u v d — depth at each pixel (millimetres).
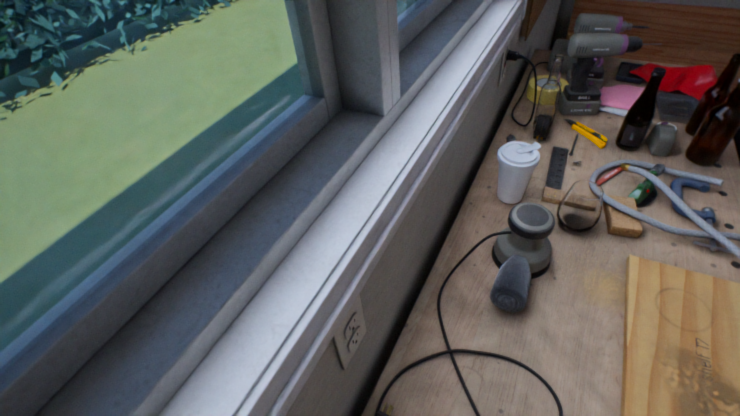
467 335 736
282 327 394
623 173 1024
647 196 952
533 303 772
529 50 1621
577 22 1218
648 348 668
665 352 660
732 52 2141
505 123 1241
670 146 1033
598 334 714
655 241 855
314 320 412
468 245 894
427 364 703
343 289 461
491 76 1006
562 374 668
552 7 2070
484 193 1015
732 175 983
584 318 739
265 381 360
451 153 826
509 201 969
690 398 604
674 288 746
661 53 2116
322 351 436
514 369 682
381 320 683
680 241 849
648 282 761
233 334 393
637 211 865
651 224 852
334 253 459
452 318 765
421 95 714
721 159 1030
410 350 725
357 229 483
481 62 807
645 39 2298
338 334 502
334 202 523
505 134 1198
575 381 658
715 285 743
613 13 2296
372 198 522
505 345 715
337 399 582
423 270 883
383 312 681
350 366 596
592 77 1301
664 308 719
